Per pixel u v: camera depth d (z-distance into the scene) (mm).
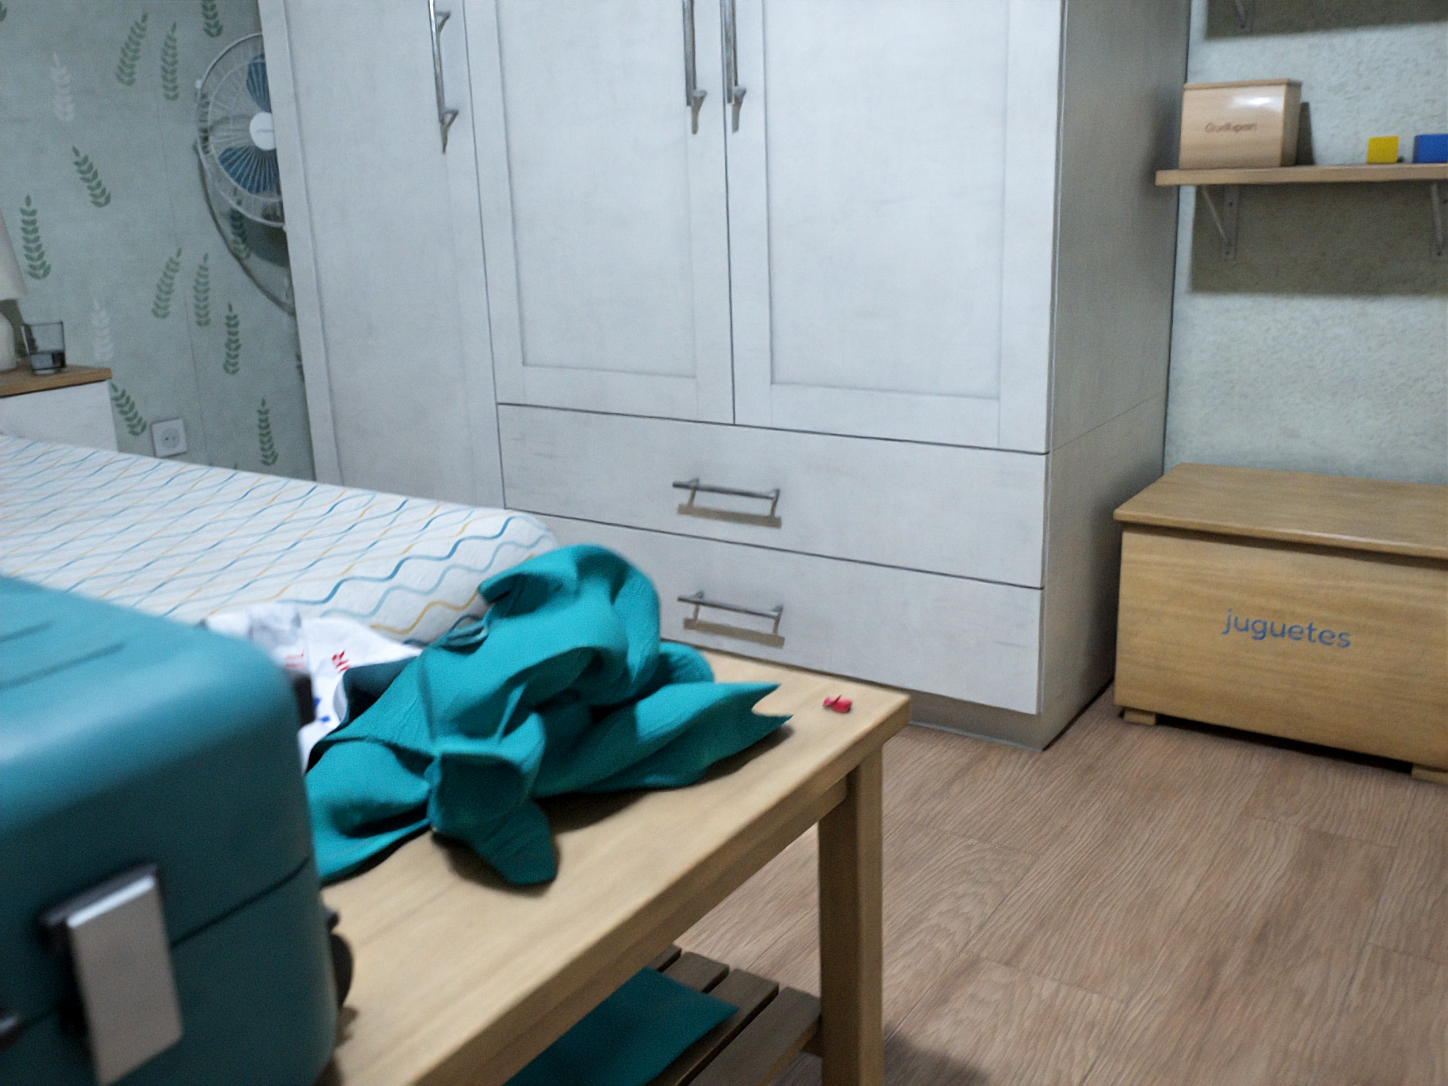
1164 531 2008
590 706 997
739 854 911
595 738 934
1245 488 2123
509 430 2431
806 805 986
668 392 2204
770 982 1250
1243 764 1969
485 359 2420
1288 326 2205
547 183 2248
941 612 2016
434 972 753
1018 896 1639
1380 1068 1311
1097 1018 1402
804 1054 1362
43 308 2906
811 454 2076
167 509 1487
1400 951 1500
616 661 909
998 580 1948
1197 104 2011
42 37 2830
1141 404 2214
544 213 2268
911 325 1934
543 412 2373
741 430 2140
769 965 1516
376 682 1030
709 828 906
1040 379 1836
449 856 881
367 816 891
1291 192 2152
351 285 2584
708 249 2089
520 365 2376
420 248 2454
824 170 1951
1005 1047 1362
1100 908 1607
